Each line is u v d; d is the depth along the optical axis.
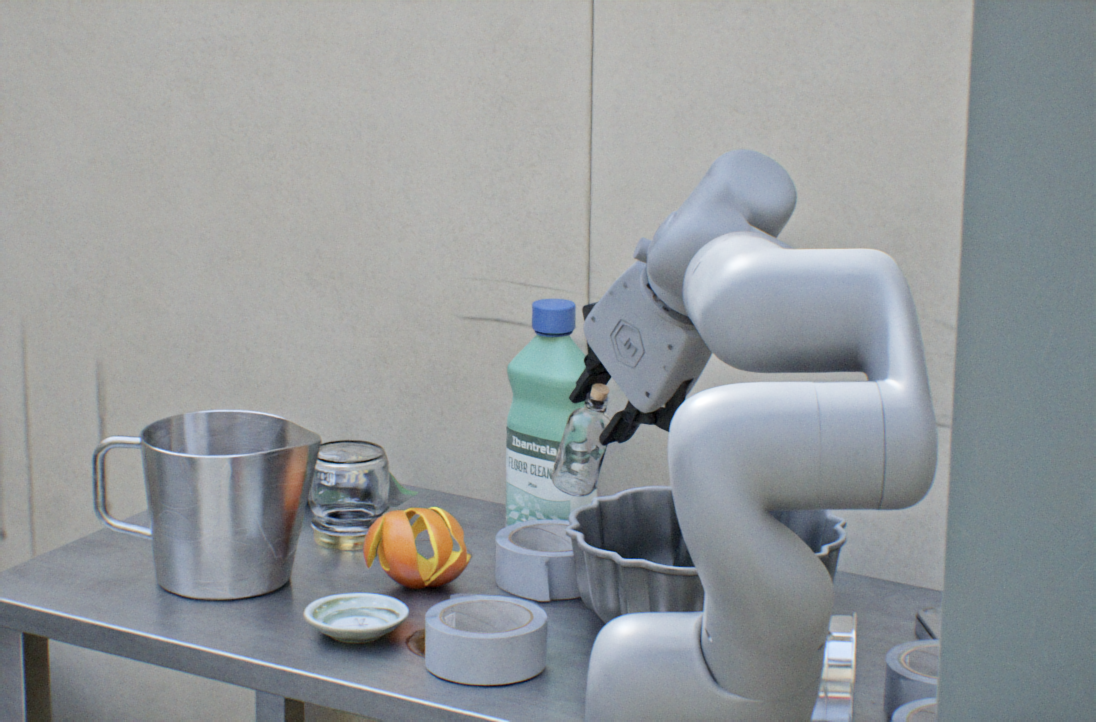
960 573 1.263
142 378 3.260
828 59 2.720
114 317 3.261
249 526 2.704
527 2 2.879
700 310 1.908
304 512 2.750
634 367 2.334
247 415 2.816
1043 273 1.205
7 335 3.353
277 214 3.105
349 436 3.124
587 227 2.905
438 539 2.726
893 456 1.814
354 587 2.765
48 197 3.271
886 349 1.865
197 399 3.224
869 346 1.886
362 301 3.073
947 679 1.279
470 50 2.928
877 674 2.558
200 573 2.714
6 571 2.801
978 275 1.225
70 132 3.232
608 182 2.878
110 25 3.166
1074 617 1.230
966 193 1.221
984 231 1.219
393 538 2.723
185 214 3.172
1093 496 1.212
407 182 3.006
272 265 3.125
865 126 2.716
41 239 3.291
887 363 1.858
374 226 3.042
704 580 1.842
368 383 3.094
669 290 2.168
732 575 1.816
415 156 2.994
